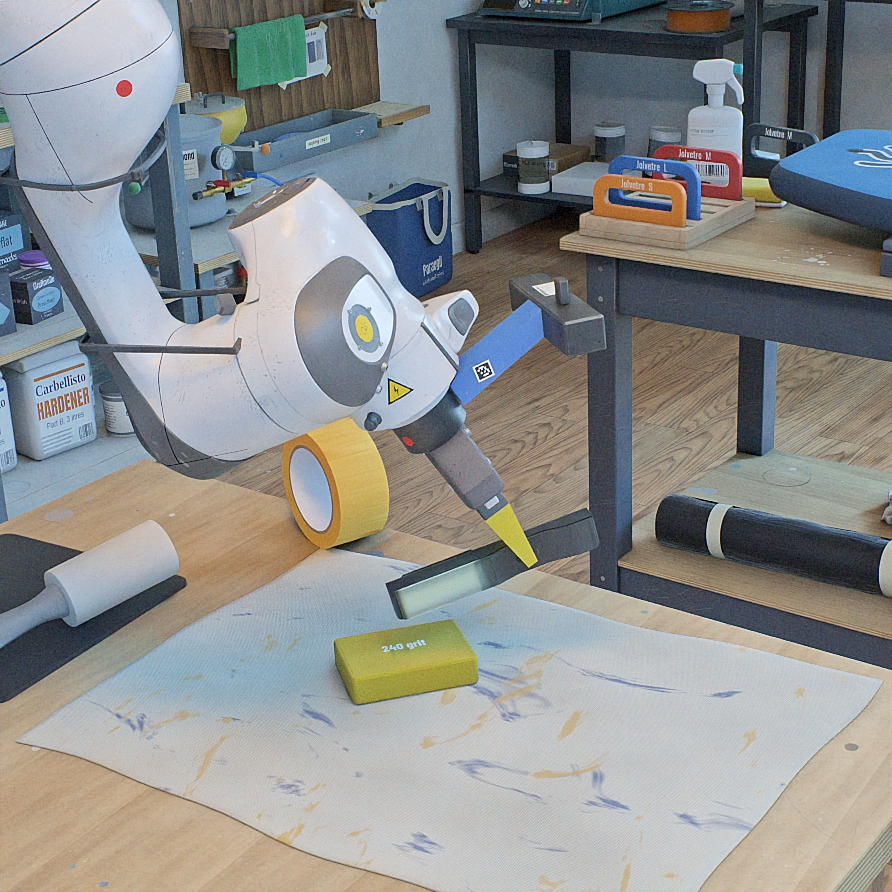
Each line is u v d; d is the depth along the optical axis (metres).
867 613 2.708
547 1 5.129
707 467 3.880
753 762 1.212
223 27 4.547
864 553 2.744
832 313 2.532
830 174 2.586
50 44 0.978
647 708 1.286
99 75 0.990
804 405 4.210
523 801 1.180
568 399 4.317
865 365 4.454
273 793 1.201
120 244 1.115
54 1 0.971
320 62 4.881
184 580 1.511
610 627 1.404
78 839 1.162
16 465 3.748
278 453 4.066
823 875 1.091
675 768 1.210
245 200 4.299
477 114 5.427
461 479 1.208
